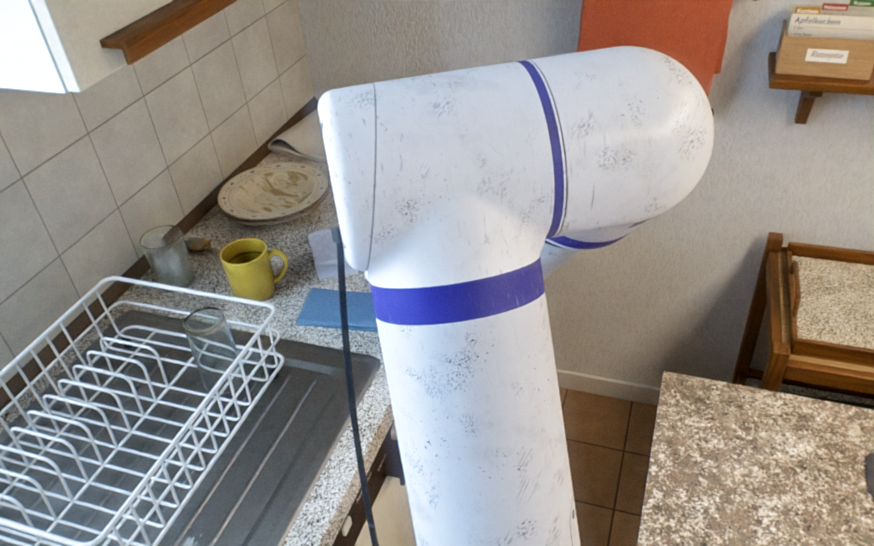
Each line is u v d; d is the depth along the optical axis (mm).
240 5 1576
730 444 1233
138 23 842
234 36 1571
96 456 1043
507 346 501
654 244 1887
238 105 1621
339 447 1023
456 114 477
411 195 472
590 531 1891
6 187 1090
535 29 1646
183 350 1211
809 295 1575
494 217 488
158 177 1405
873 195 1629
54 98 1149
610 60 508
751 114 1607
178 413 1099
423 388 510
